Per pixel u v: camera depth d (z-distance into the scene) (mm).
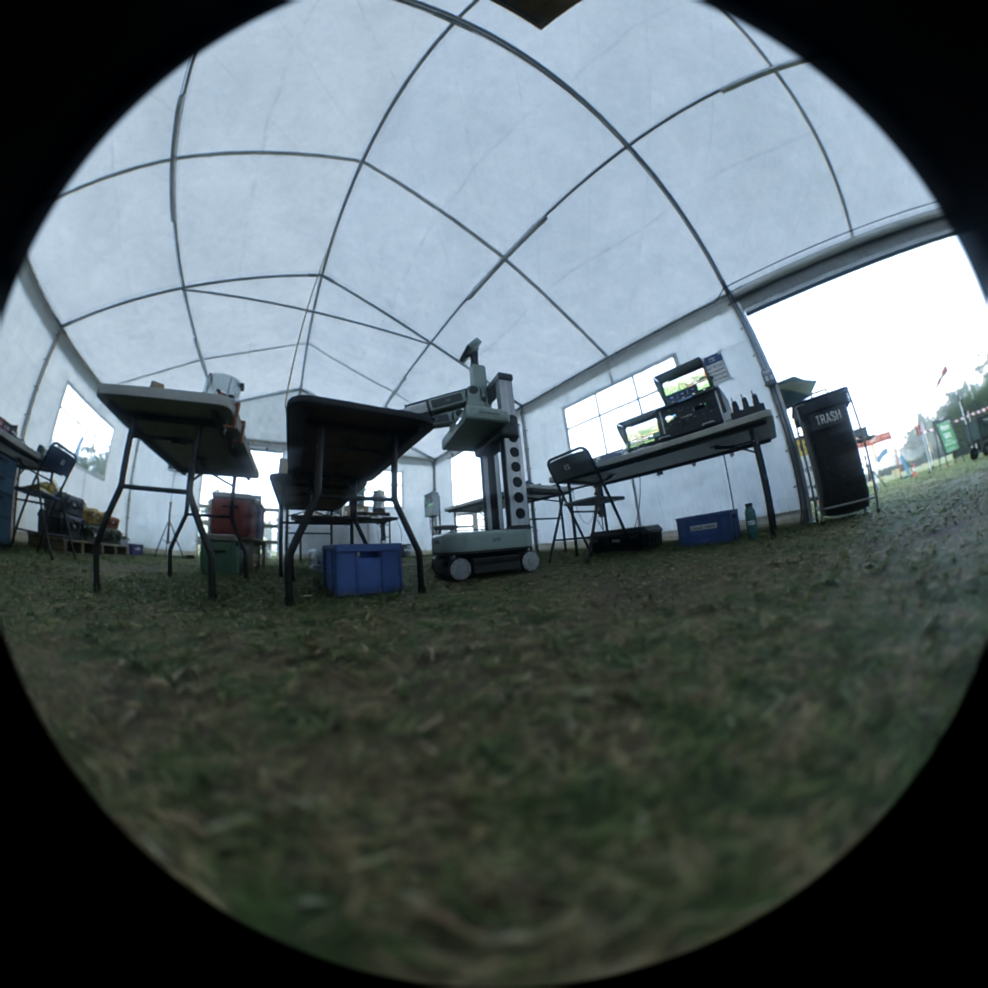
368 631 602
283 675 327
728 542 1497
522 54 625
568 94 1007
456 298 2935
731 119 736
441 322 3278
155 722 116
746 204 1286
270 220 1735
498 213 2021
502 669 390
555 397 3777
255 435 4404
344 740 204
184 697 185
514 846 95
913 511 503
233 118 598
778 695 169
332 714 235
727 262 1807
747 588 560
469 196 1905
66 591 262
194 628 436
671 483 2508
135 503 2772
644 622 475
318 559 2128
